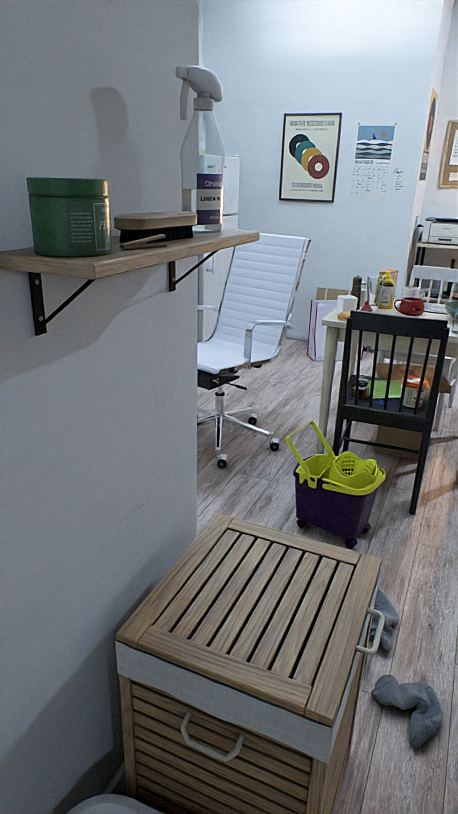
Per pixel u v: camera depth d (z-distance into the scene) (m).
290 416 3.405
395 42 3.961
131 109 0.864
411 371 2.984
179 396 1.198
